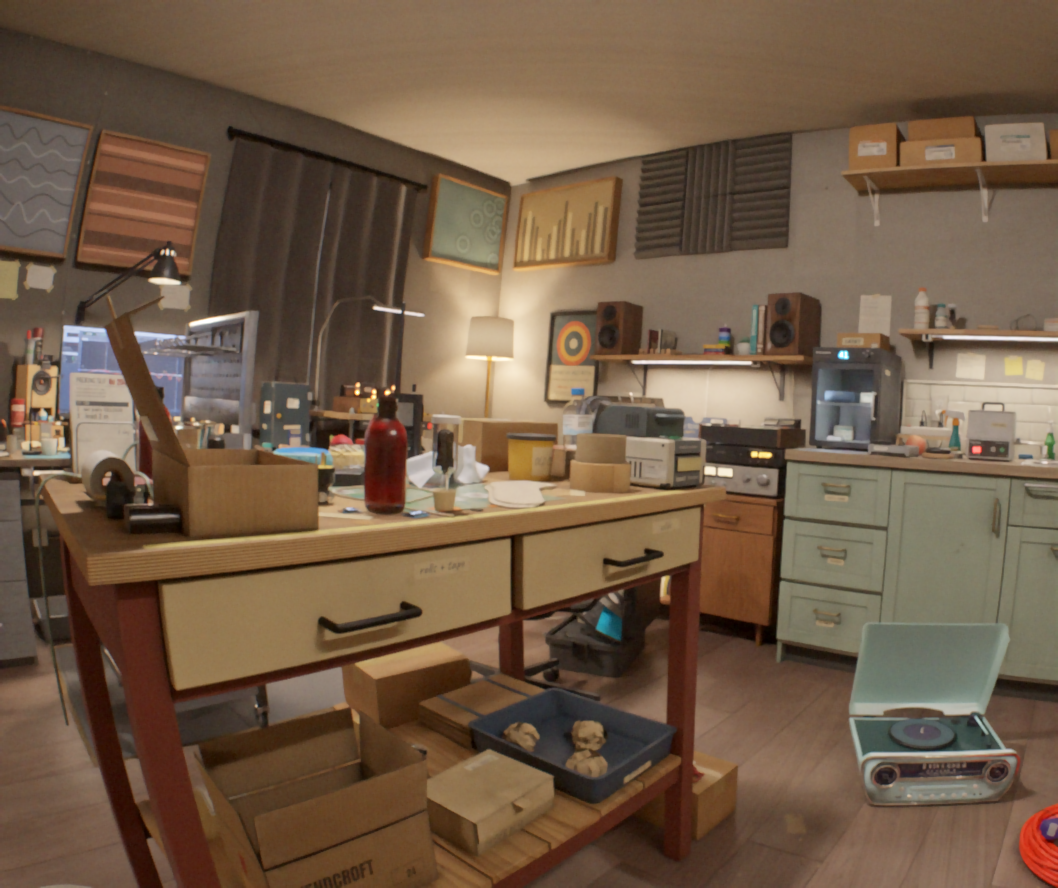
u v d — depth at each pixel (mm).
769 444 2865
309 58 2264
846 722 2106
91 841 801
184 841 430
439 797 912
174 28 1771
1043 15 1934
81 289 1906
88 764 1044
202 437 689
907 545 2430
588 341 3841
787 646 2710
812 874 1271
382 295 3330
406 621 701
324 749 825
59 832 770
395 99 2786
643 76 2697
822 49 2399
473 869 830
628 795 1133
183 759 450
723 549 2893
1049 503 2195
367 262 3261
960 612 2328
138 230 2079
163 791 423
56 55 1565
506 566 846
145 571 422
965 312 2880
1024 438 2749
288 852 586
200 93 2262
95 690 663
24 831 709
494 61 2506
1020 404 2760
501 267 4205
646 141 3458
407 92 2725
